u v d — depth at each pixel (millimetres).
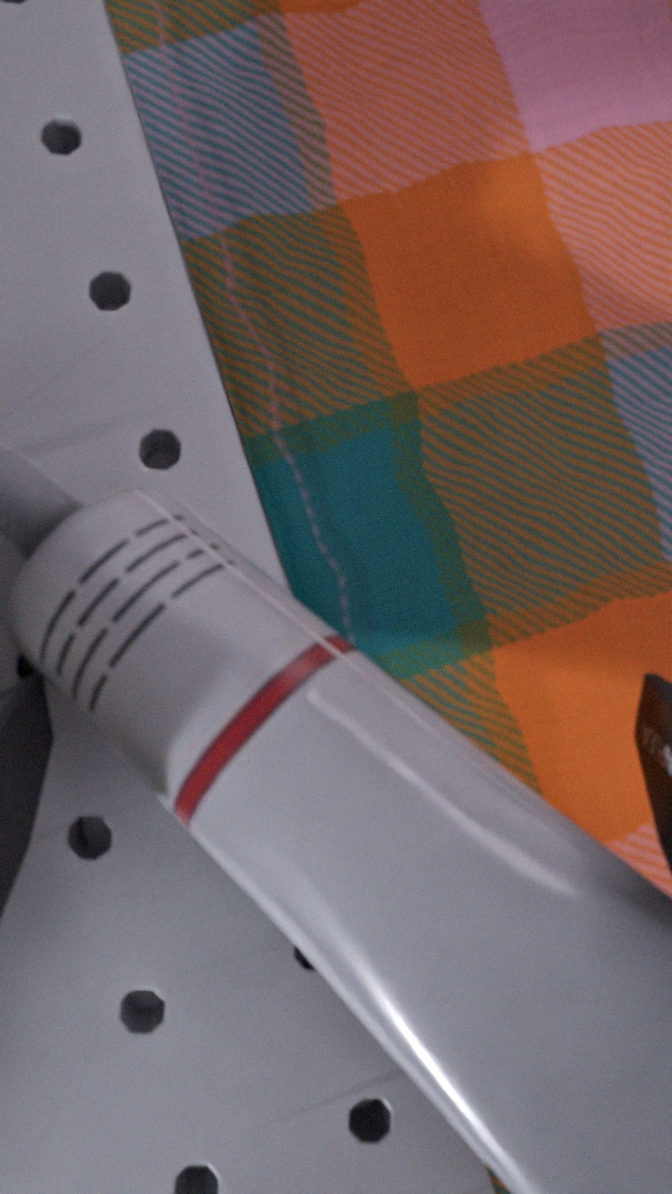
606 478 146
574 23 152
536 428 145
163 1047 132
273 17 147
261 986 134
